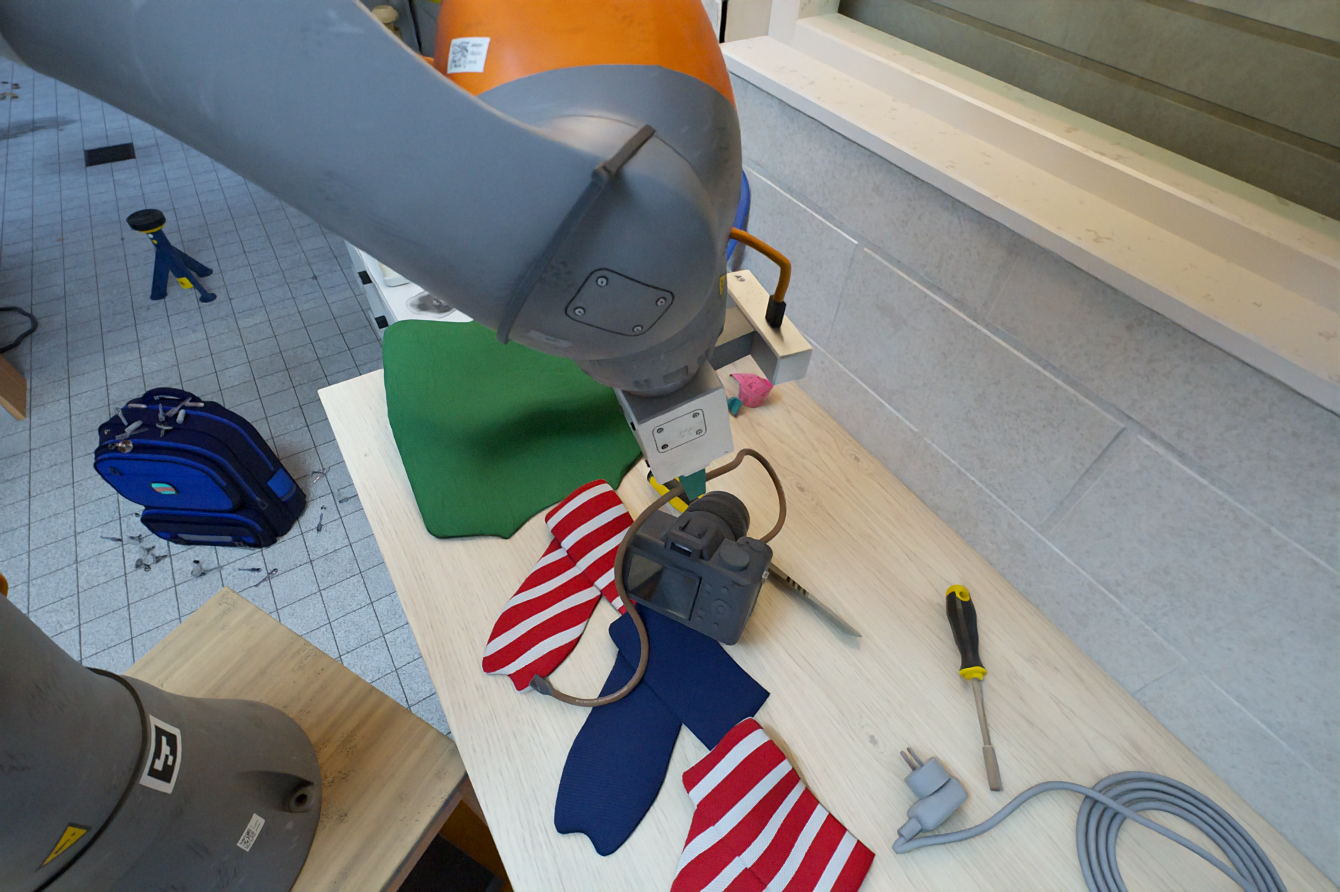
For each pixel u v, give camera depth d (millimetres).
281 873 529
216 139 201
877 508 785
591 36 217
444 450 751
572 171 201
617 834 539
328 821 573
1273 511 474
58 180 2946
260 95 184
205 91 187
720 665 636
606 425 804
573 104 215
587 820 544
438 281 228
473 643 650
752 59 760
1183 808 573
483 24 224
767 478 809
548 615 663
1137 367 516
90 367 2149
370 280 1306
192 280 2366
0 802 299
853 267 744
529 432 771
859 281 742
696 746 593
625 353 278
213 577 1659
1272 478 466
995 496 698
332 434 1999
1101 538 605
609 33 218
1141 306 496
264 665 663
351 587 1657
